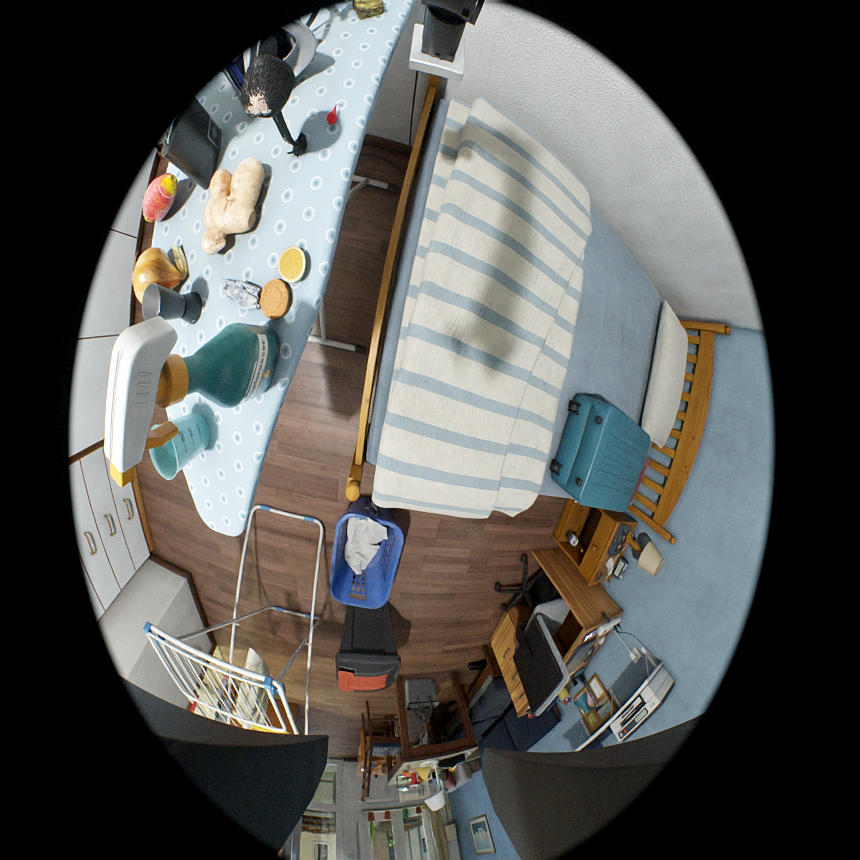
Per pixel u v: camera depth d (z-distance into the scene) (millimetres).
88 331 364
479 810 1716
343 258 958
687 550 824
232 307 238
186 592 1137
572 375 872
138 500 934
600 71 213
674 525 951
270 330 248
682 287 719
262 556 1295
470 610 1796
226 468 294
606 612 1177
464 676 2181
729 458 621
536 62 287
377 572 1413
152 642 318
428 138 535
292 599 1434
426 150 547
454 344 648
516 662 1309
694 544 783
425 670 1979
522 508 930
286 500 1227
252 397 243
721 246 341
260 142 176
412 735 2616
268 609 1426
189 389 127
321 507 1282
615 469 791
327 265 261
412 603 1634
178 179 149
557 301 666
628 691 918
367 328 1076
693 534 803
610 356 889
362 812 1945
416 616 1687
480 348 665
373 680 1112
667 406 877
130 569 783
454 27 117
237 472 300
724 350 644
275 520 1246
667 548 970
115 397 62
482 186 526
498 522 1565
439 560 1555
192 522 1123
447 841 1668
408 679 1975
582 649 1075
